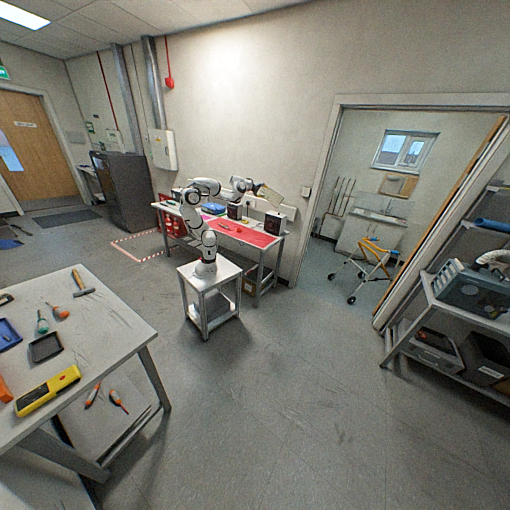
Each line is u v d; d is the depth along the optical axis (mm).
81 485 881
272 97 1689
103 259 2606
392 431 1295
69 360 711
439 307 1193
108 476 973
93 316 885
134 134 2878
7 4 1810
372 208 3294
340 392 1473
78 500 775
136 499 942
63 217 3595
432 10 1058
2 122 3071
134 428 1053
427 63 1143
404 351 1613
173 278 2423
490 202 1234
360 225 3124
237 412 1292
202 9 1530
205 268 1493
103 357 733
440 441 1277
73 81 3347
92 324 849
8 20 2111
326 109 1510
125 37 2164
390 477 1105
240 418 1265
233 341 1749
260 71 1657
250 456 1116
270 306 2186
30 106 3241
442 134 2503
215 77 1901
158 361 1523
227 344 1717
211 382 1434
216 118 2086
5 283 2047
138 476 1006
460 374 1466
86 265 2456
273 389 1439
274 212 1942
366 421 1328
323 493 1025
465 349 1503
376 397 1470
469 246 1378
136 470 1023
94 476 887
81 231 3212
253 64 1664
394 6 1124
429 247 1501
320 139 1619
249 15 1526
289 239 2213
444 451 1234
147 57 2170
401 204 3047
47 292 978
